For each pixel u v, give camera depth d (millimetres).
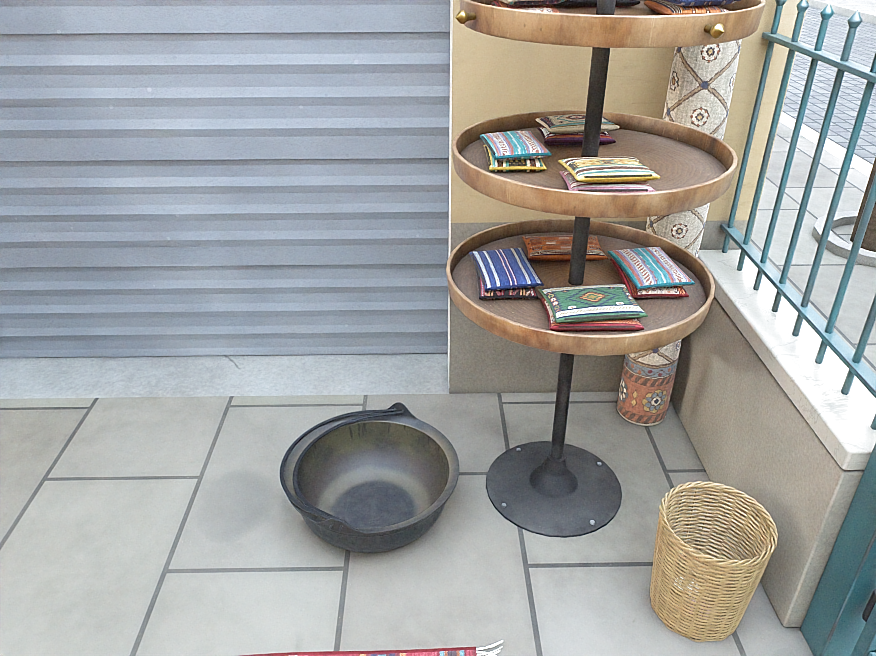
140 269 2166
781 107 1595
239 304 2234
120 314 2242
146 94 1883
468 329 2035
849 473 1244
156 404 2106
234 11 1779
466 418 2047
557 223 1728
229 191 2035
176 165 1995
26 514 1730
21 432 1996
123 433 1992
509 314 1394
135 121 1921
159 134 1939
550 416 2054
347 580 1561
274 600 1517
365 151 1975
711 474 1812
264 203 2057
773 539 1344
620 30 1023
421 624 1466
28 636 1443
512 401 2116
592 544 1647
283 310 2242
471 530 1684
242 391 2161
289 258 2147
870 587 1273
